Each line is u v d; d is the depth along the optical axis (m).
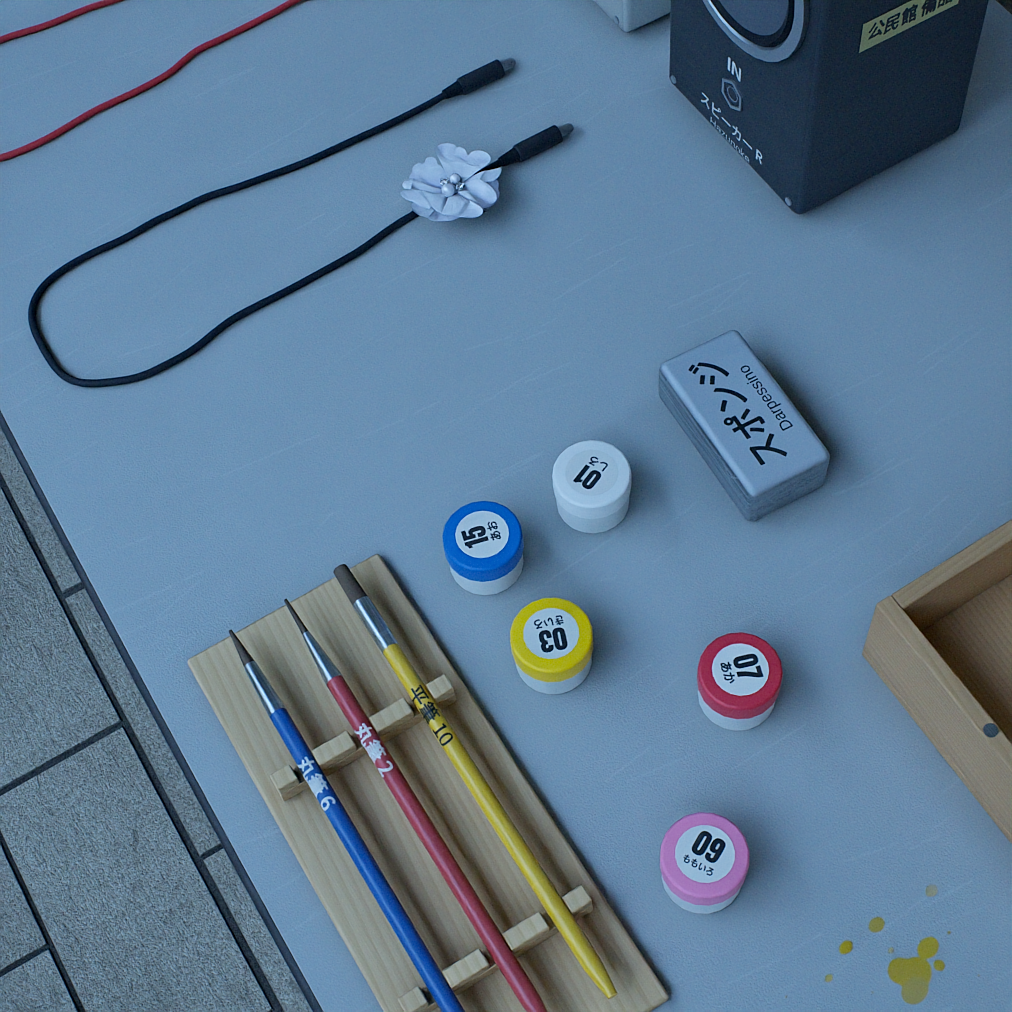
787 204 0.828
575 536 0.751
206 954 1.374
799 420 0.741
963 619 0.711
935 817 0.674
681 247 0.831
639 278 0.822
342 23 0.928
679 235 0.835
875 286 0.811
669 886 0.648
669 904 0.663
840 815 0.677
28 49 0.936
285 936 0.667
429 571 0.747
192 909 1.394
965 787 0.679
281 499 0.771
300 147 0.882
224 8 0.941
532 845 0.674
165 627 0.742
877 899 0.658
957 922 0.651
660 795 0.687
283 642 0.727
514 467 0.772
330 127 0.888
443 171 0.843
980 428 0.766
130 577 0.756
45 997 1.363
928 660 0.655
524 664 0.693
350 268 0.838
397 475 0.774
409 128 0.884
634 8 0.887
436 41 0.916
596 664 0.719
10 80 0.924
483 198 0.834
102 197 0.874
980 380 0.779
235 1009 1.349
